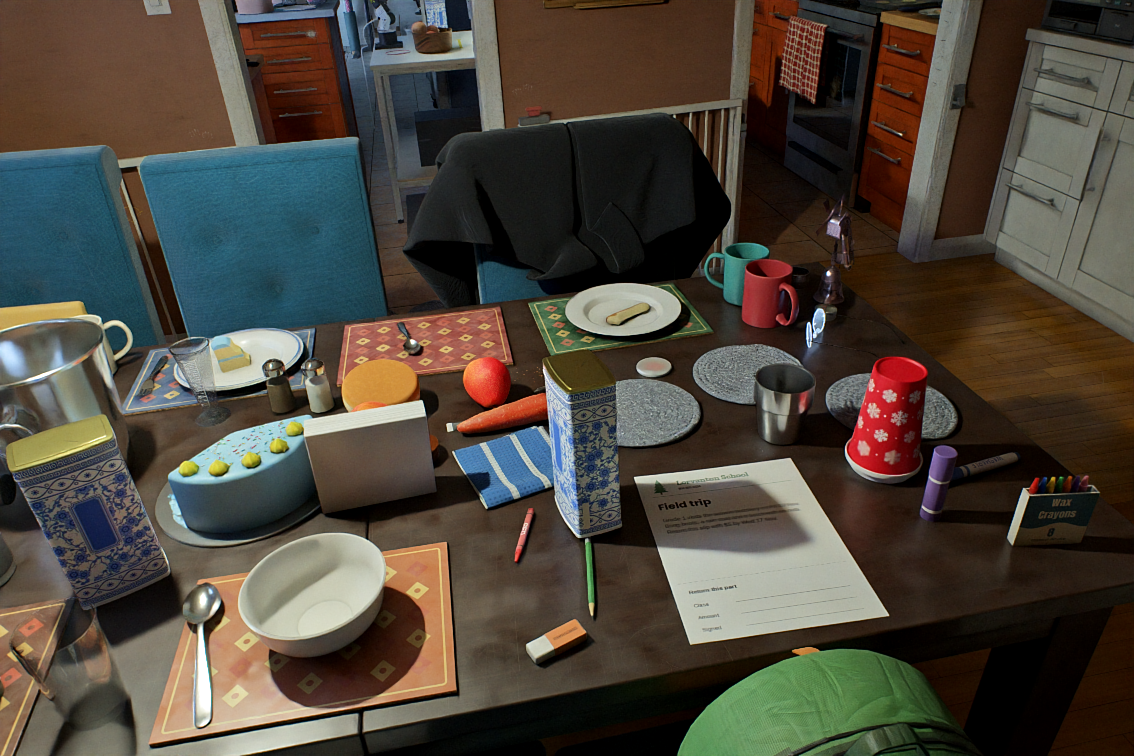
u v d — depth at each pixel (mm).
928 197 3251
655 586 891
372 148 5424
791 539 944
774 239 3697
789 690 673
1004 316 2953
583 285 1729
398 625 854
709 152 2987
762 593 874
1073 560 894
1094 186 2716
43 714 785
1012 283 3185
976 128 3145
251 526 997
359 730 755
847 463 1062
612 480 931
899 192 3505
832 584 881
